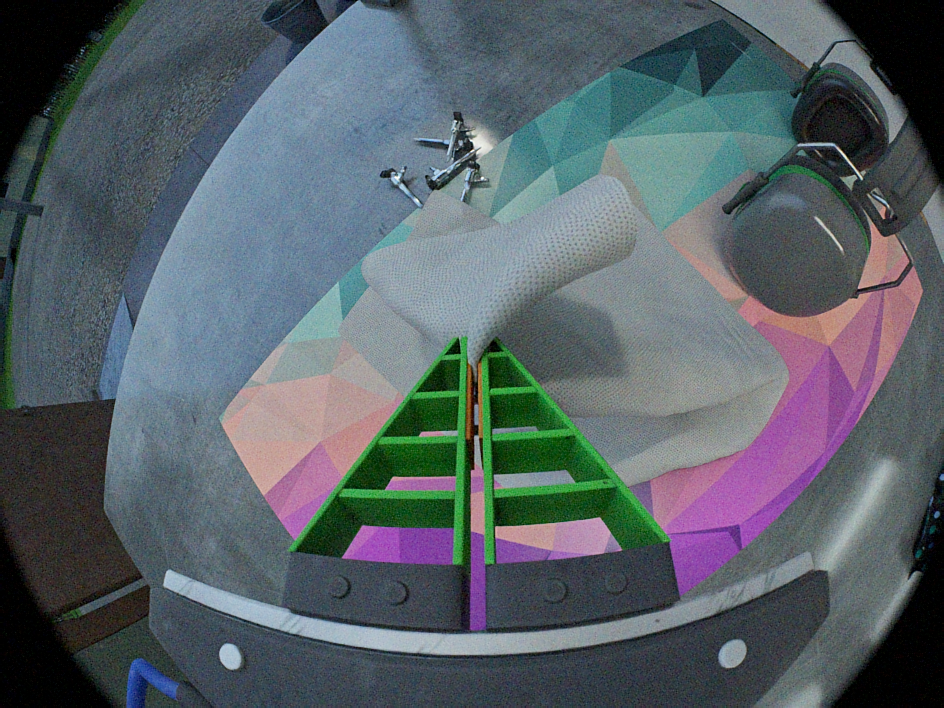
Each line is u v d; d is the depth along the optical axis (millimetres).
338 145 276
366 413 271
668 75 217
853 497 184
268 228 291
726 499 217
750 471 213
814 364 199
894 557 151
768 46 185
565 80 236
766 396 209
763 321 210
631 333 187
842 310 191
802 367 202
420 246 156
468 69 252
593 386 143
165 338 326
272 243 289
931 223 130
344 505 74
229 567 314
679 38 210
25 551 229
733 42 196
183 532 332
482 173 251
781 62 184
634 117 226
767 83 193
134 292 1520
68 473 557
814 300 138
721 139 211
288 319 285
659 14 212
